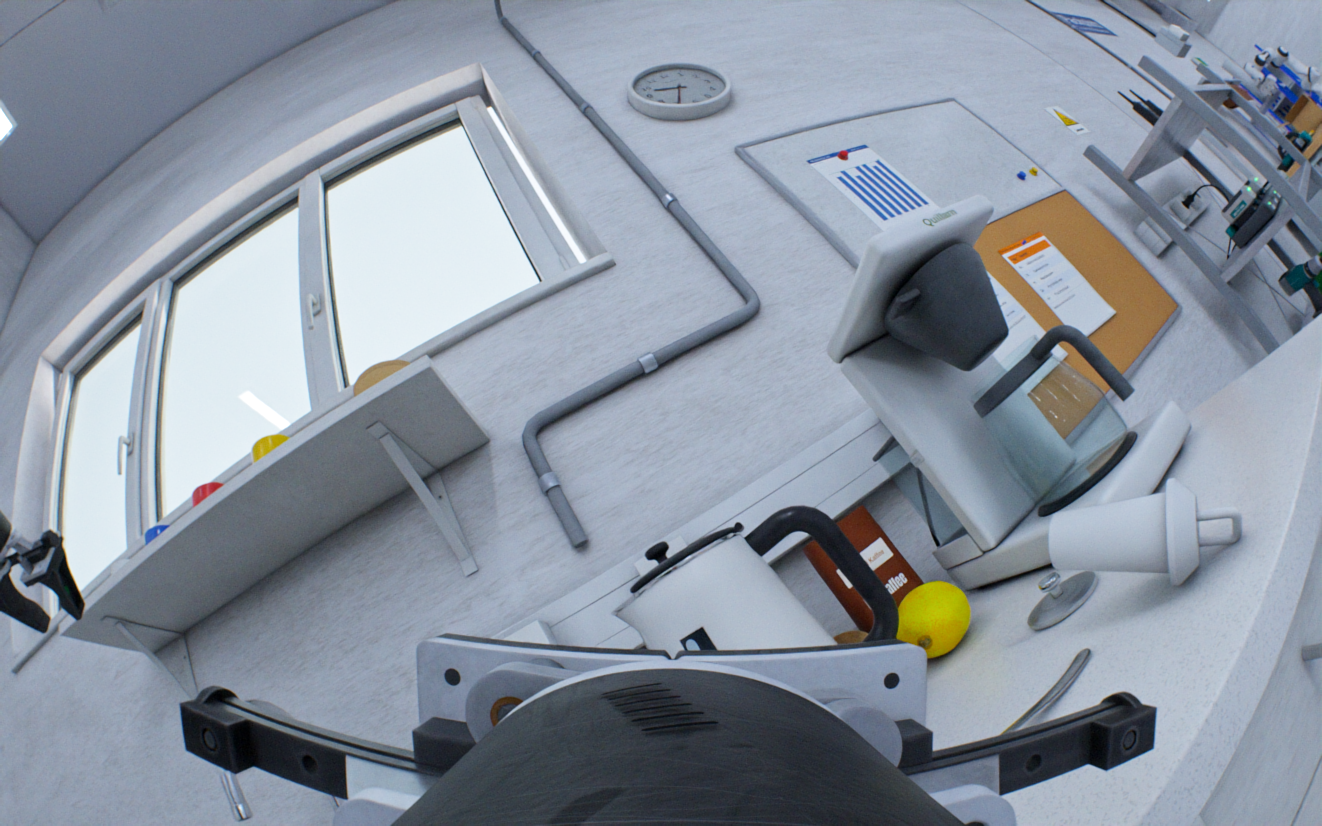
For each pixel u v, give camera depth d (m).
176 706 0.443
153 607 0.421
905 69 1.566
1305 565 0.153
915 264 0.493
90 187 1.030
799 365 0.911
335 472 0.576
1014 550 0.471
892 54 1.622
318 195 1.164
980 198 0.501
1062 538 0.263
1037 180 1.303
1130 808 0.113
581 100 1.215
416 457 0.677
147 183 1.055
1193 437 0.392
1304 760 0.138
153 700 0.427
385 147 1.316
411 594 0.651
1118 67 2.260
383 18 1.651
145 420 0.778
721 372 0.887
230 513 0.465
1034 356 0.447
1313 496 0.173
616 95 1.280
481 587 0.675
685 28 1.552
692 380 0.874
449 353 0.846
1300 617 0.180
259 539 0.540
